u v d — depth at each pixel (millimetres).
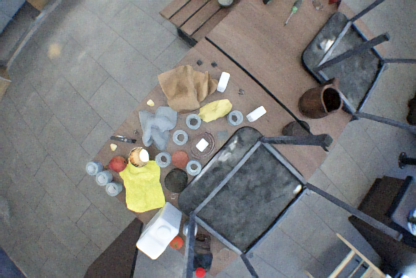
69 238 1541
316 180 1567
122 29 1608
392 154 1577
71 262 1531
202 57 830
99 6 1618
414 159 1380
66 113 1581
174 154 800
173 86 821
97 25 1610
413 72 1612
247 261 706
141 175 789
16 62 1599
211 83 759
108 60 1598
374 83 785
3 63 1540
